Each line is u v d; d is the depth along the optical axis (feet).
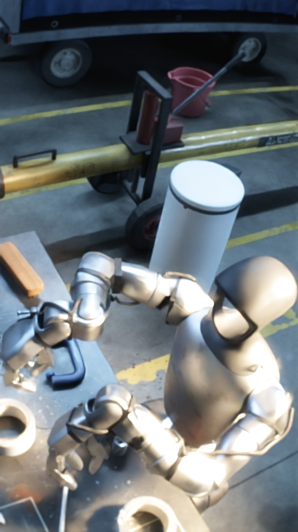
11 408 3.632
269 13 14.218
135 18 12.061
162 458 2.794
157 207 8.518
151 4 11.797
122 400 2.787
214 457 2.953
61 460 2.889
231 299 2.855
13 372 3.172
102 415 2.785
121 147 8.479
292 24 13.957
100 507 3.356
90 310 3.064
